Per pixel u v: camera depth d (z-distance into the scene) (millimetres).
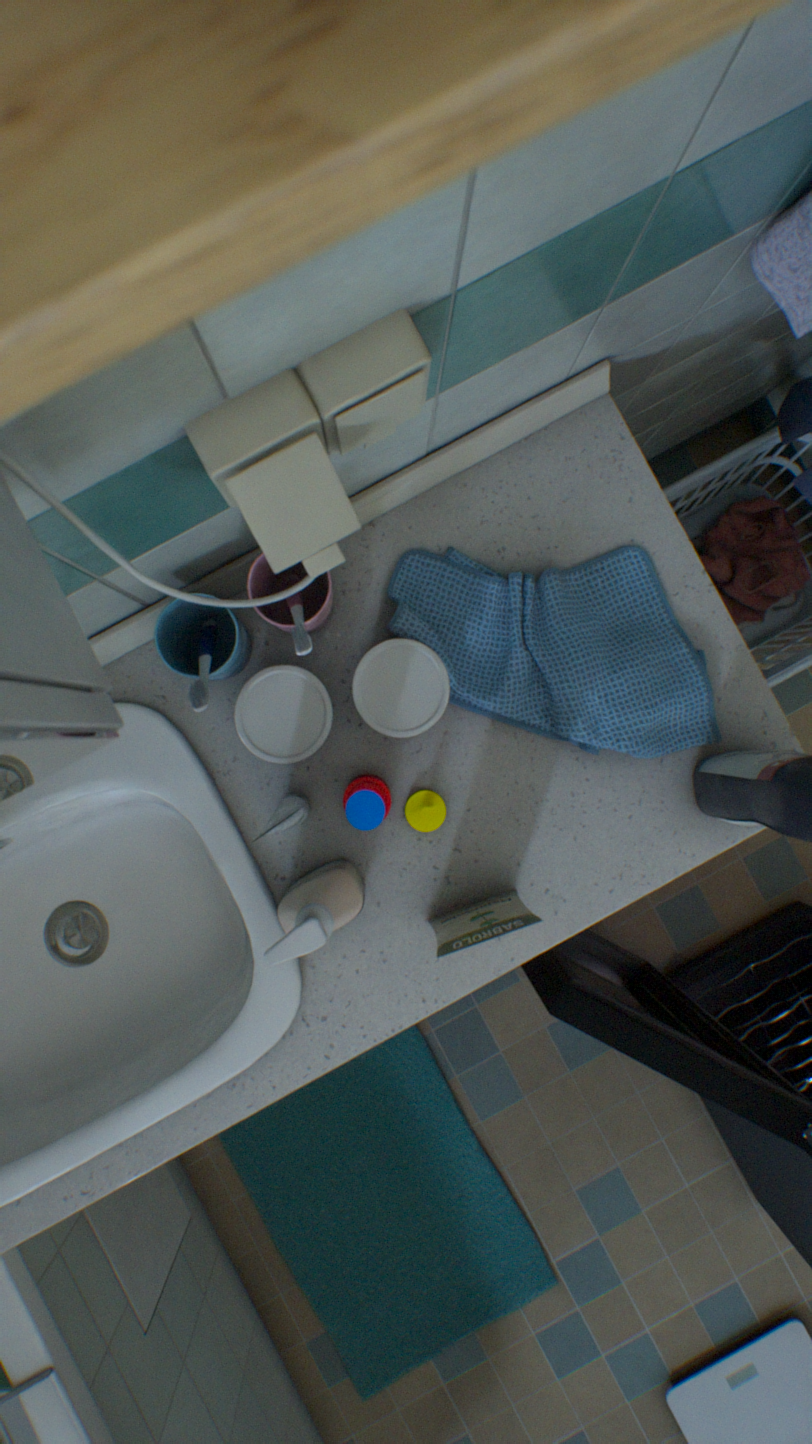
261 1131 1581
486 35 118
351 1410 1568
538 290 543
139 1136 770
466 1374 1571
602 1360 1572
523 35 118
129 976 899
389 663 732
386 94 118
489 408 731
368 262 404
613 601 786
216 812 767
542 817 782
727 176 527
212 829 767
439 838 781
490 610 767
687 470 1633
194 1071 759
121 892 902
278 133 118
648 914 1602
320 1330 1573
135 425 437
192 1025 846
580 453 794
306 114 118
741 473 1496
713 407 1362
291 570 777
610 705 749
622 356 794
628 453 794
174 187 117
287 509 477
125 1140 770
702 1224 1582
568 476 793
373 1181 1579
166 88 118
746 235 651
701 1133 1588
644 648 768
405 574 786
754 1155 1328
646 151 443
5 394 128
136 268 118
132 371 388
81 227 117
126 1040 885
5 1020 895
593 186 449
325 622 772
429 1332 1567
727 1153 1587
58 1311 1078
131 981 898
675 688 765
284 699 730
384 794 731
